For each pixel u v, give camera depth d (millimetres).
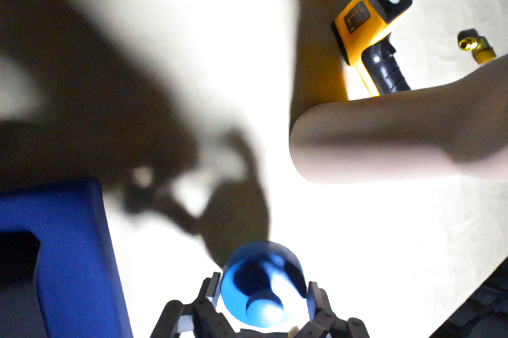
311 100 336
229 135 302
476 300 1337
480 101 152
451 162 171
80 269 199
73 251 197
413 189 390
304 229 331
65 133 250
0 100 234
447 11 419
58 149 248
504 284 1388
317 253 337
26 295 162
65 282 195
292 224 326
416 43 395
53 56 248
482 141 137
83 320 199
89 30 258
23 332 160
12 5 237
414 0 395
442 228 409
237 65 305
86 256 200
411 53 391
